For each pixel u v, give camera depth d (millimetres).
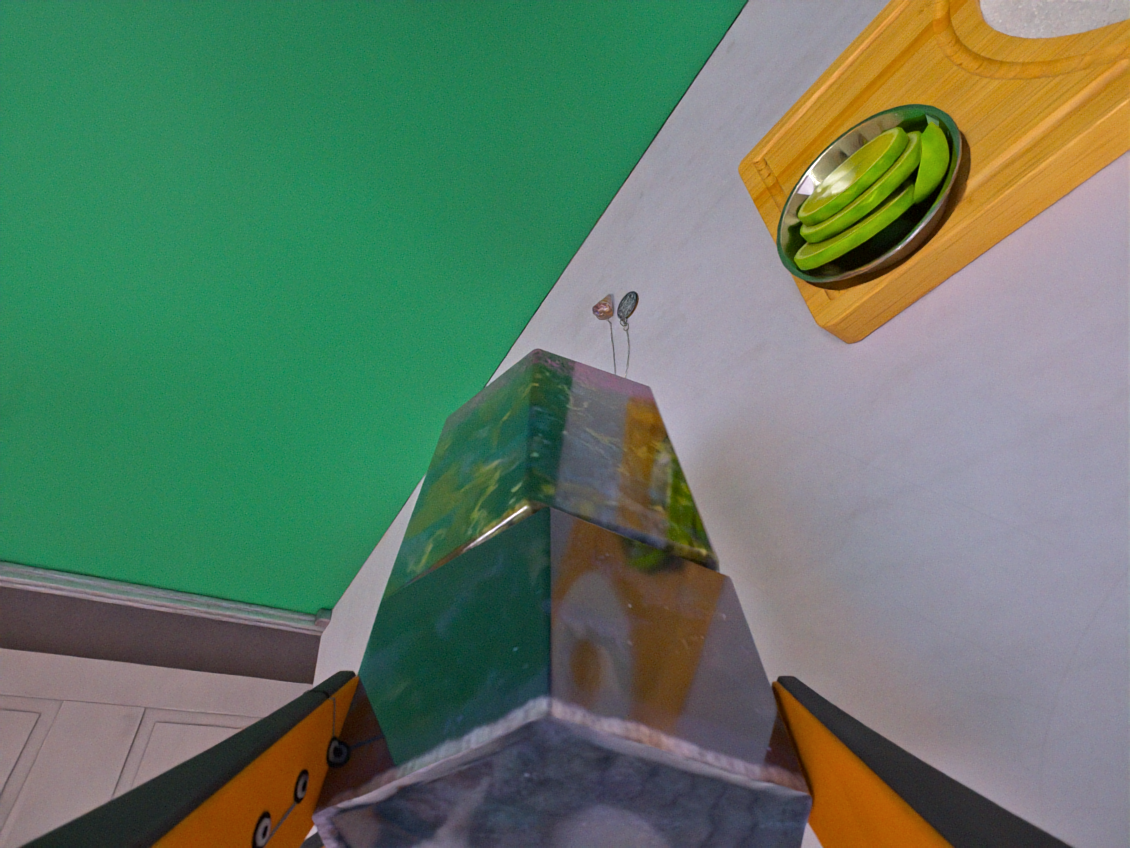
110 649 1242
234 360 574
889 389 240
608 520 118
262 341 567
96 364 553
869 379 249
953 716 183
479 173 502
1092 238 197
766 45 410
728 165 397
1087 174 202
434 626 103
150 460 632
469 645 93
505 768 80
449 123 474
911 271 230
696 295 375
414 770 80
